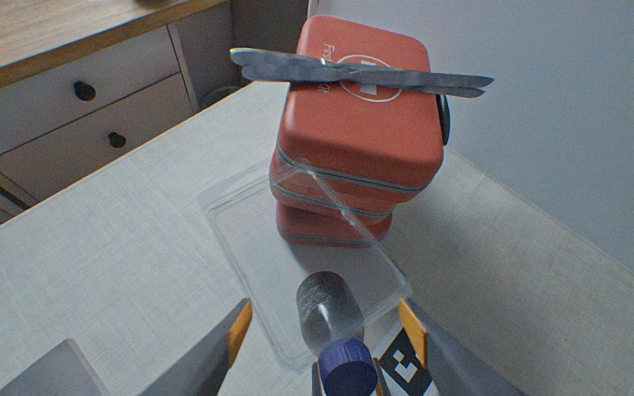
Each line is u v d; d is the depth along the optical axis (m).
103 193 0.527
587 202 0.533
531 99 0.497
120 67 0.625
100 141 0.702
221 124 0.630
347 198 0.391
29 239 0.475
